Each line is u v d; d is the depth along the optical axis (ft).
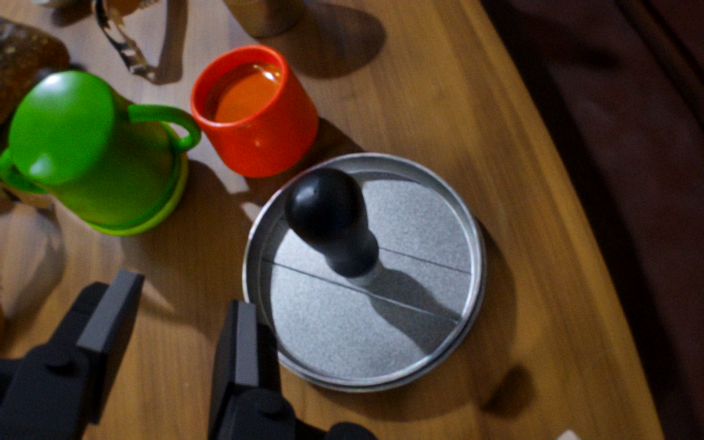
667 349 1.356
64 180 0.569
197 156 0.923
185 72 1.040
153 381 0.745
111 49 1.156
